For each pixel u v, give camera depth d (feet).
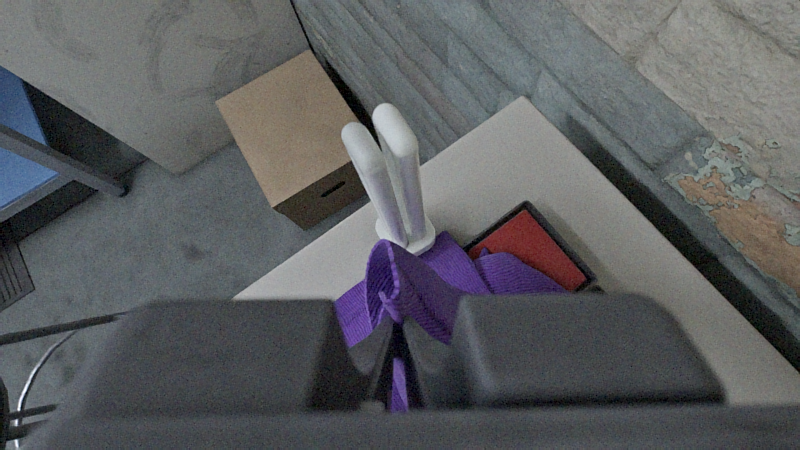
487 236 0.926
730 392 0.808
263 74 3.751
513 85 1.354
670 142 0.936
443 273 0.830
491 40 1.300
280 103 3.642
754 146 0.765
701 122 0.831
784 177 0.753
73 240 4.349
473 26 1.341
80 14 2.694
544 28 1.061
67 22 2.686
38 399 3.883
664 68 0.827
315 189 3.497
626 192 1.190
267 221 4.232
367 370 0.238
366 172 0.442
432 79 1.933
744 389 0.807
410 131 0.444
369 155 0.434
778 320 0.986
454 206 0.968
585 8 0.908
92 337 4.019
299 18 3.818
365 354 0.295
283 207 3.453
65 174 3.784
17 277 4.257
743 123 0.756
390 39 2.092
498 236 0.892
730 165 0.849
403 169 0.487
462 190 0.979
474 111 1.740
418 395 0.265
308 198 3.595
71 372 3.933
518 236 0.888
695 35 0.732
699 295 0.866
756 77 0.687
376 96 3.093
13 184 3.722
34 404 3.872
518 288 0.805
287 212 3.601
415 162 0.479
